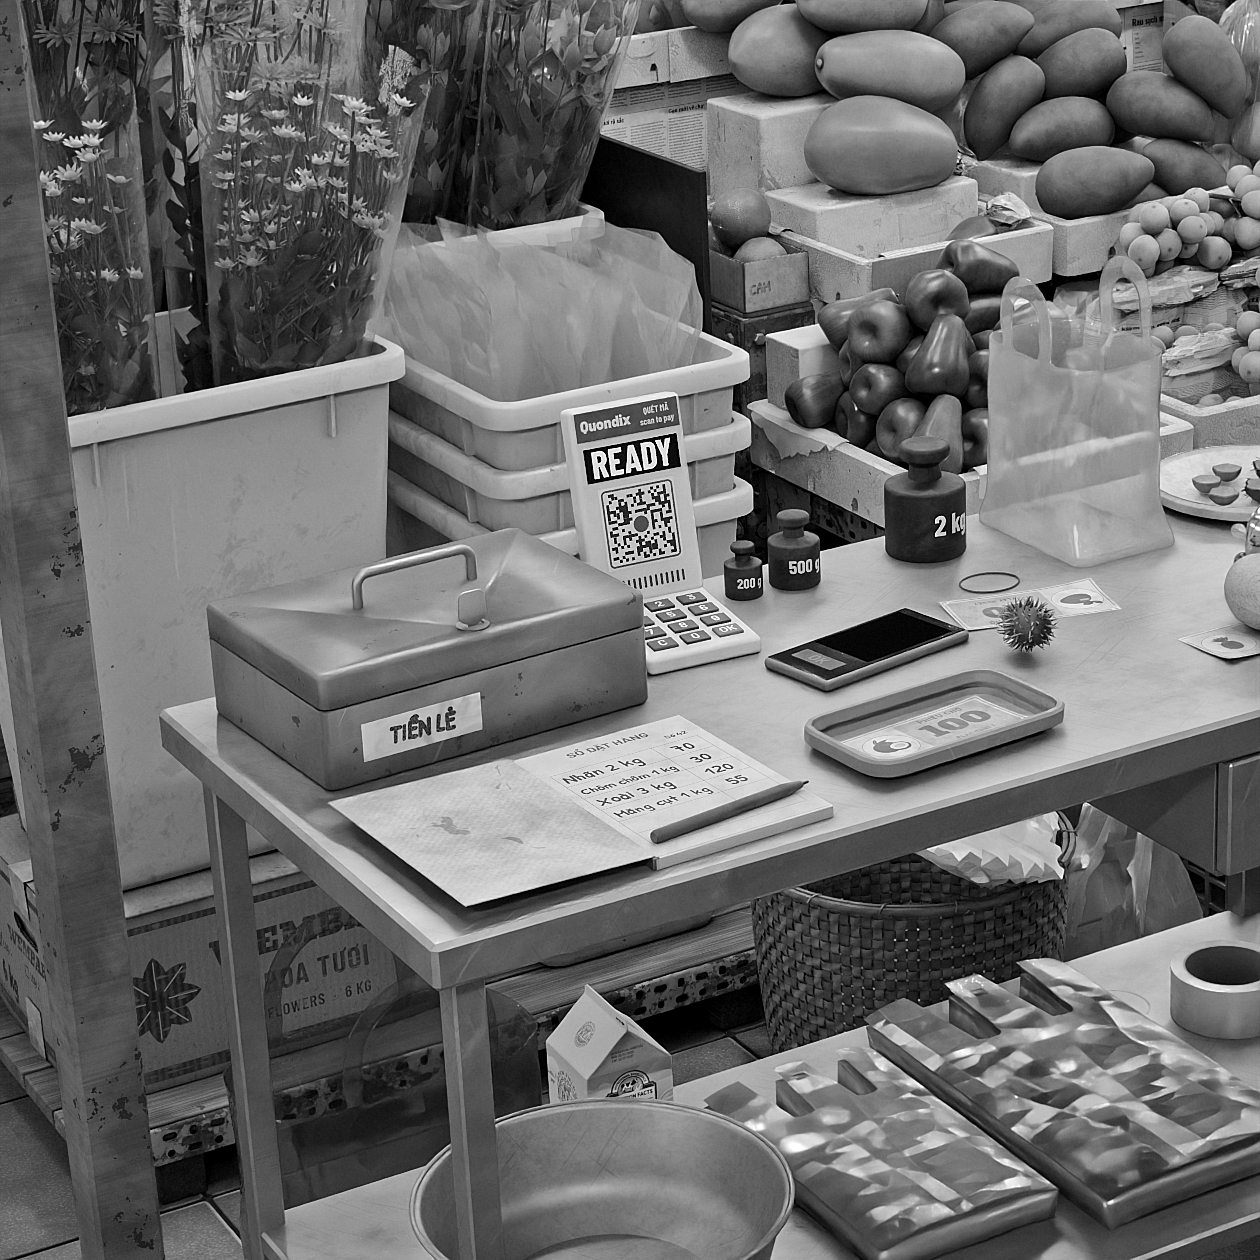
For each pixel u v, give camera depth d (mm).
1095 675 2522
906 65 3805
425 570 2547
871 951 3084
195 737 2492
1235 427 3614
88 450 2986
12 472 2577
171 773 3156
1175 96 3869
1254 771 2459
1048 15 3985
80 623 2645
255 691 2455
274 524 3114
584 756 2399
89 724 2676
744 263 3707
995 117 3904
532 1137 2663
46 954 2771
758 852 2252
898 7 3847
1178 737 2409
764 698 2510
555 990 3377
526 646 2434
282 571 3138
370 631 2429
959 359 3475
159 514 3047
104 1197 2818
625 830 2274
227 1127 3190
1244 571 2567
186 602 3096
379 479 3157
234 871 2573
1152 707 2457
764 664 2566
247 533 3103
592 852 2234
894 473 3472
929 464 2757
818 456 3604
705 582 2756
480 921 2172
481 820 2289
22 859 3267
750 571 2701
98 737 2683
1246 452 2964
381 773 2397
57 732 2664
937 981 3090
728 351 3279
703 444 3251
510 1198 2655
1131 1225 2634
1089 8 3985
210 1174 3248
